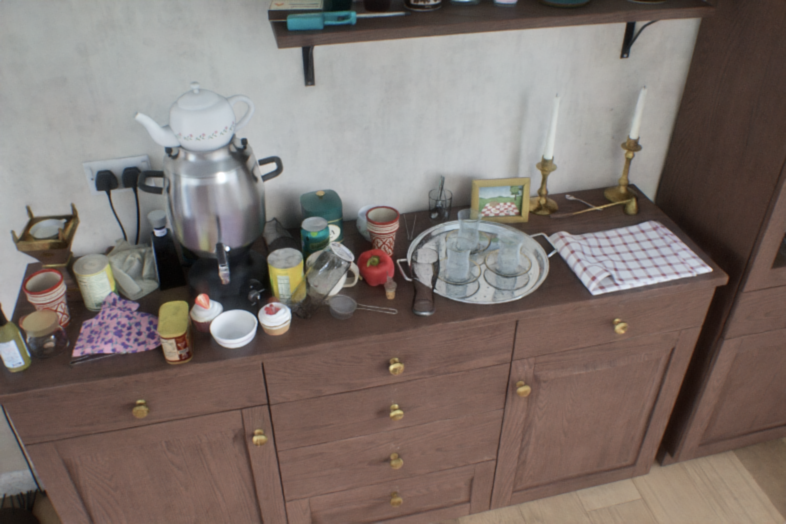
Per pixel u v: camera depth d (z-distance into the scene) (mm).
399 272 1637
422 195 1849
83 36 1416
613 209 1862
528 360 1647
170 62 1490
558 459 1928
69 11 1381
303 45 1337
